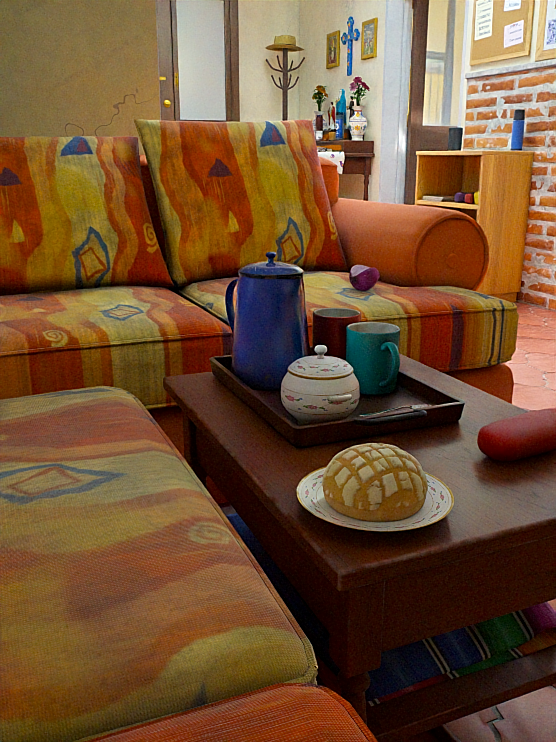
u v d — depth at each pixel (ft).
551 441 2.820
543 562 2.556
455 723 3.291
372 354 3.435
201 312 4.889
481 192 12.167
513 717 3.324
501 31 12.696
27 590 1.685
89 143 5.983
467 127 13.943
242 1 19.420
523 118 12.242
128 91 7.119
